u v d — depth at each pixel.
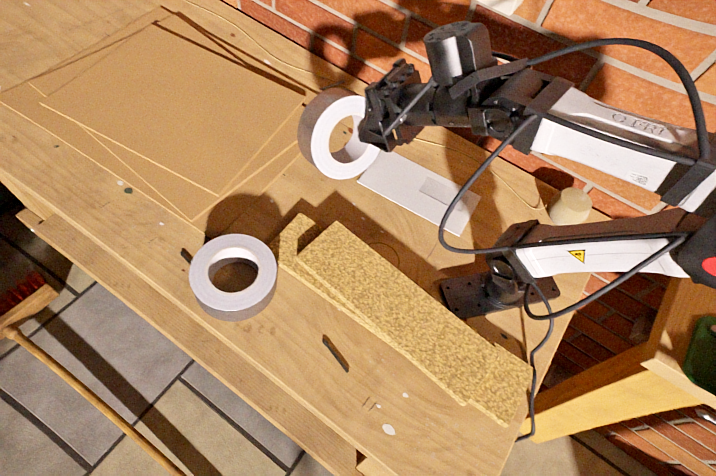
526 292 0.666
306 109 0.688
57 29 1.029
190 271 0.705
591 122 0.477
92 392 1.415
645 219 0.535
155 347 1.537
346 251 0.768
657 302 0.999
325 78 1.036
